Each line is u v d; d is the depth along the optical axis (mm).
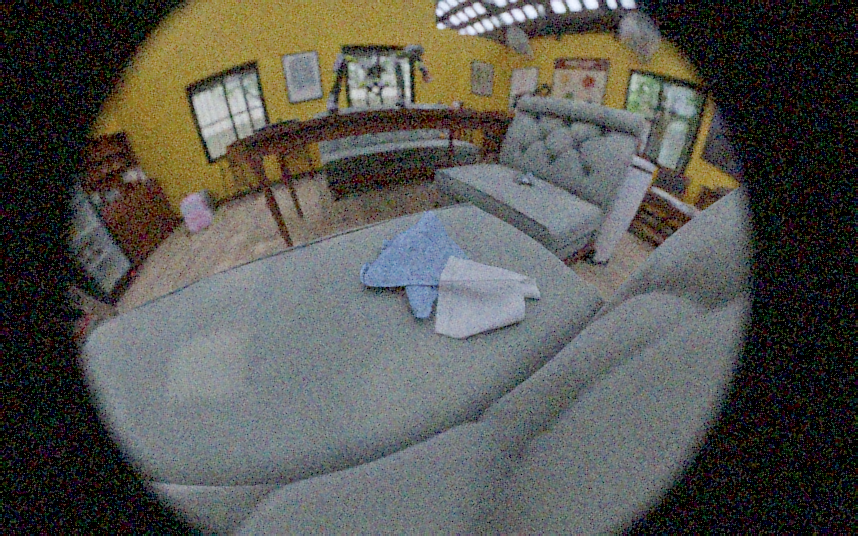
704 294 53
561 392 104
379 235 507
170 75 887
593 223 664
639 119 409
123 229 956
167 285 958
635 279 184
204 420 153
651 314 79
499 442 106
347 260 429
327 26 1519
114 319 245
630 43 716
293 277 405
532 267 391
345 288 364
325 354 271
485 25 2213
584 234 681
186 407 155
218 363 224
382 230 526
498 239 468
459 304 314
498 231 497
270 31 1260
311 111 2247
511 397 153
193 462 104
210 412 165
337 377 245
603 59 1235
